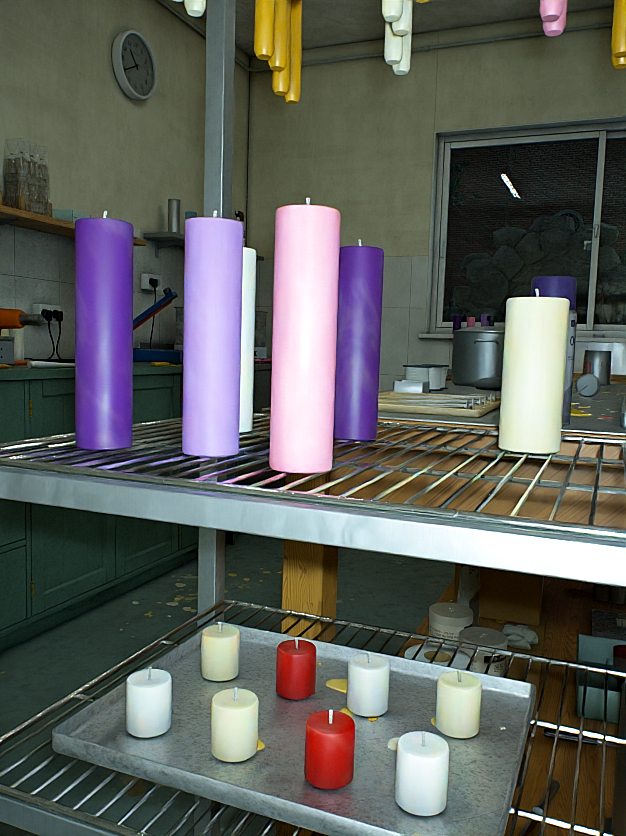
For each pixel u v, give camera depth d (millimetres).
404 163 4221
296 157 4474
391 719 732
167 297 3090
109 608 2589
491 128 4022
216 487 502
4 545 2136
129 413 650
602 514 966
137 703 678
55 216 2951
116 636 2346
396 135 4225
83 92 3191
